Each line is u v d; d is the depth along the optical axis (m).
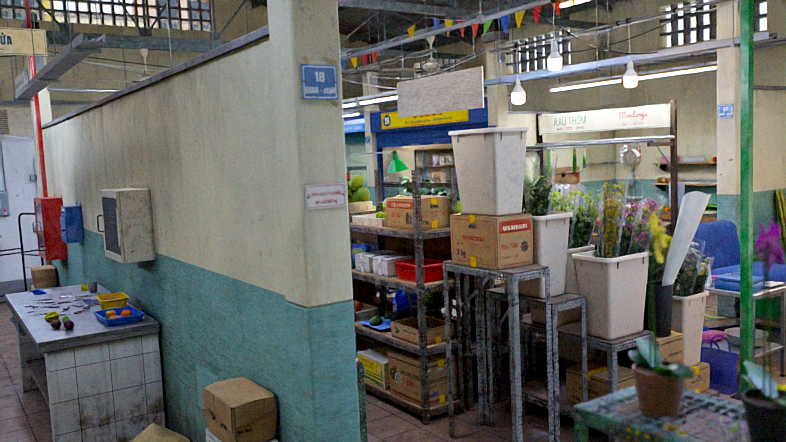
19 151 9.586
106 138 5.334
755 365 1.539
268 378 3.066
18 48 6.221
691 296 4.498
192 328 3.936
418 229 4.525
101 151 5.528
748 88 4.569
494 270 3.898
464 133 3.993
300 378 2.668
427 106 5.598
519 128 3.897
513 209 3.966
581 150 10.608
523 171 3.975
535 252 4.066
